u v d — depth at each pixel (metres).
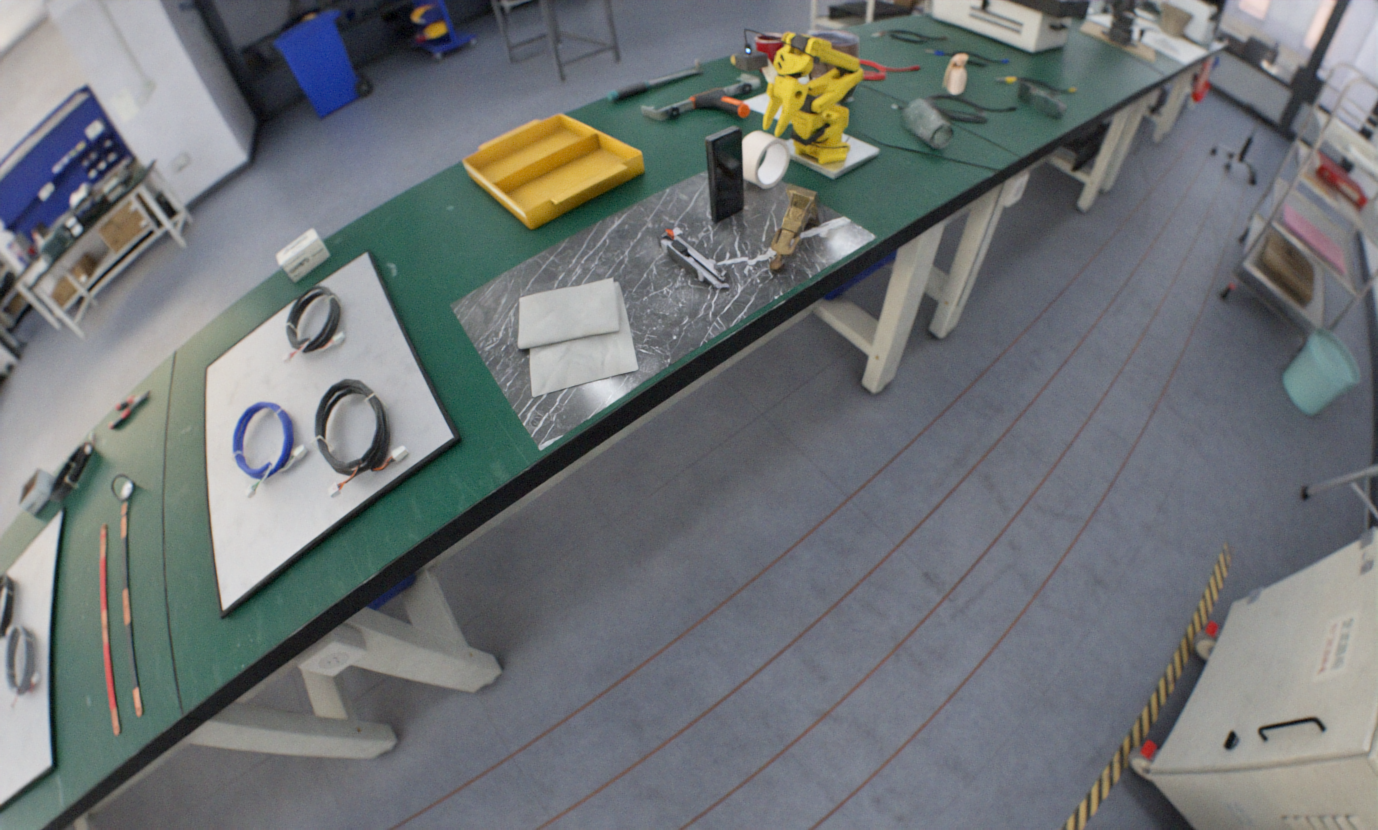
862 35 1.399
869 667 1.130
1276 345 1.515
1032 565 1.210
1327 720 0.362
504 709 1.139
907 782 0.968
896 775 0.981
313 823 0.946
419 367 0.686
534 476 0.609
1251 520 1.142
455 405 0.655
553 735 1.100
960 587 1.208
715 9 4.318
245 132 3.939
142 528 0.586
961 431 1.460
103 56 1.983
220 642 0.481
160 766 0.972
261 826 0.919
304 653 0.595
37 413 2.202
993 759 0.962
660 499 1.432
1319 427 1.261
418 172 2.786
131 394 0.791
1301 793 0.361
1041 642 1.096
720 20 4.032
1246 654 0.699
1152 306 1.686
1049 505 1.296
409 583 1.116
